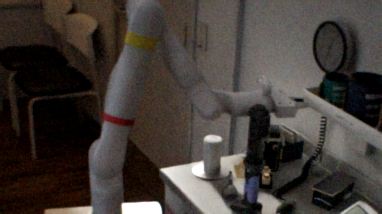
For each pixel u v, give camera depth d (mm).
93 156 1774
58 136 4440
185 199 2036
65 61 4442
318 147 2250
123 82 1681
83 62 4444
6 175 3907
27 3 4668
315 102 1907
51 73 4090
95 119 4466
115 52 3834
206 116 1797
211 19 2787
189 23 2937
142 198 3787
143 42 1637
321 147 2237
